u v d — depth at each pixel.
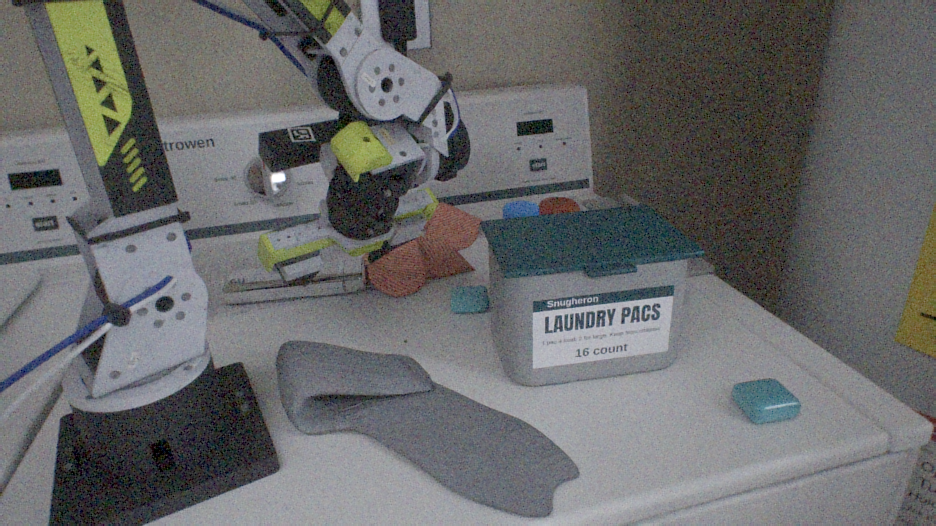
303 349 0.493
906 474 0.478
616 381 0.518
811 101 1.180
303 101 1.033
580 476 0.421
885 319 0.560
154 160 0.370
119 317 0.369
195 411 0.424
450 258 0.755
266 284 0.663
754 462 0.426
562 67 1.129
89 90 0.336
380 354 0.539
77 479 0.419
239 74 0.990
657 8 1.133
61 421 0.477
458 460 0.428
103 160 0.350
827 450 0.436
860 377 0.509
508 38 1.082
